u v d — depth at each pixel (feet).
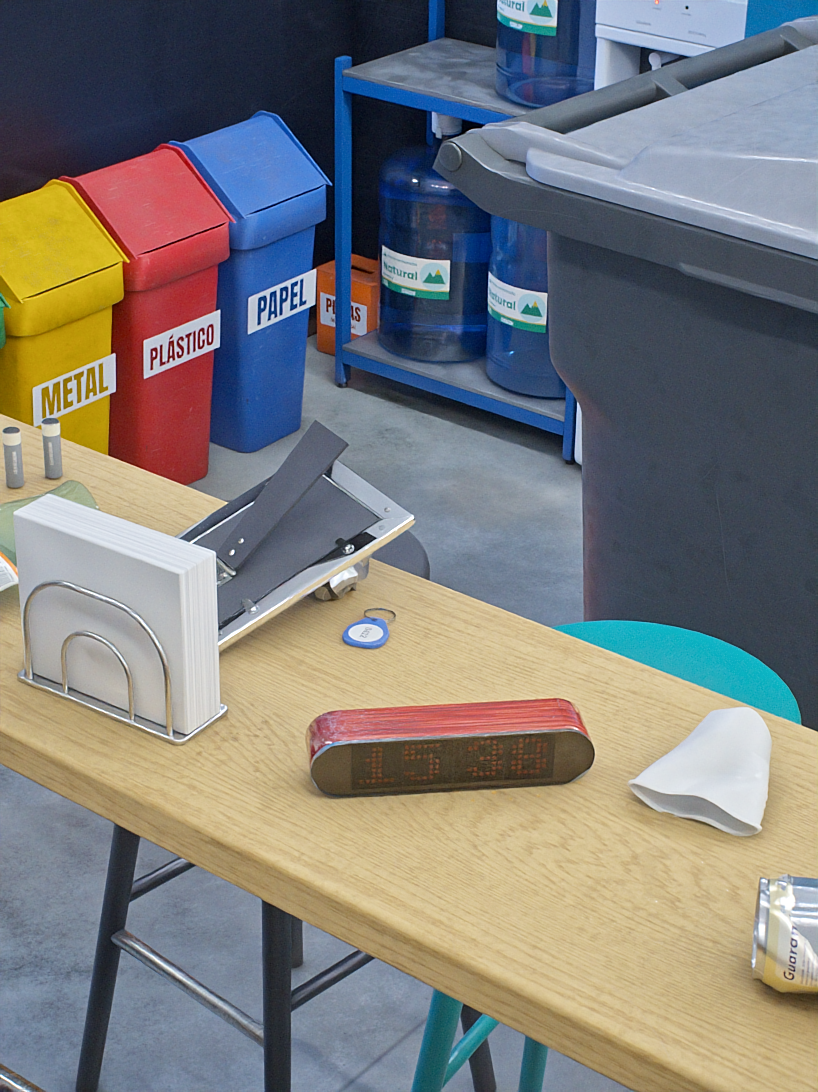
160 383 13.083
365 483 5.388
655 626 7.299
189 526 5.683
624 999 4.030
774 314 7.886
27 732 4.801
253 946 9.608
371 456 14.058
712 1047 3.916
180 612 4.631
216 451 14.090
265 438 14.119
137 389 13.023
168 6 13.652
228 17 14.118
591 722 4.871
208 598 4.696
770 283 7.666
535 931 4.205
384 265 14.496
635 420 8.536
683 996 4.040
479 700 4.946
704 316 8.104
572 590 12.519
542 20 12.955
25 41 12.797
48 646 4.926
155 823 4.589
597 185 8.036
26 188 13.159
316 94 15.059
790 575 8.318
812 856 4.435
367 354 14.725
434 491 13.623
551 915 4.250
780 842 4.477
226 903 9.879
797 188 7.648
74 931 9.683
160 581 4.628
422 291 14.345
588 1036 3.987
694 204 7.817
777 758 4.753
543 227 8.267
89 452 6.070
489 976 4.101
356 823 4.514
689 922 4.237
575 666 5.085
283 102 14.807
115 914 8.325
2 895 9.906
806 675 8.461
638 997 4.036
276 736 4.801
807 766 4.727
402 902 4.280
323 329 15.475
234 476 13.769
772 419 8.081
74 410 12.549
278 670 5.050
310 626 5.232
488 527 13.200
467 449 14.173
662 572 8.759
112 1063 8.923
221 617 5.138
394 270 14.407
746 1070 3.864
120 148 13.694
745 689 6.959
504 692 4.979
